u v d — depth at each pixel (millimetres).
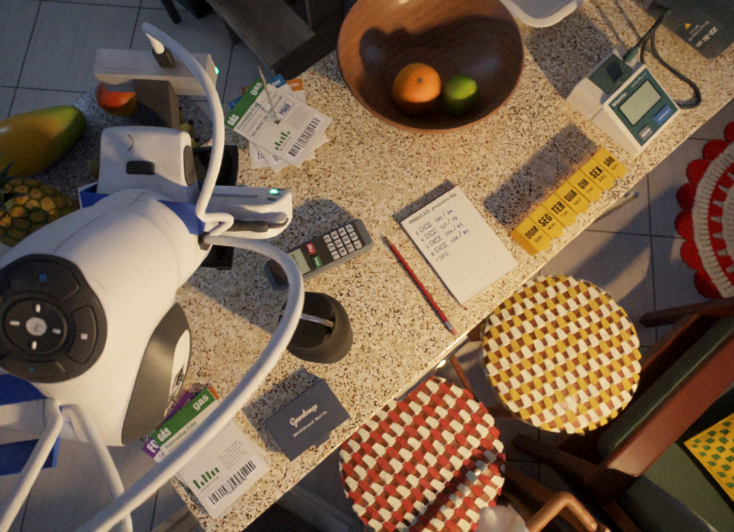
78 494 1516
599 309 969
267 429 628
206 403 628
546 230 664
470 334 1116
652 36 733
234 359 648
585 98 702
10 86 1850
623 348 945
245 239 310
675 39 769
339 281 674
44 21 1917
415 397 921
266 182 707
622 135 700
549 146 724
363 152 719
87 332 244
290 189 705
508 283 675
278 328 205
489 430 909
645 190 1767
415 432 905
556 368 934
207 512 601
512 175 712
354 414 633
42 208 686
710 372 1042
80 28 1911
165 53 348
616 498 983
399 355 651
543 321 955
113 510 171
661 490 955
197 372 644
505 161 717
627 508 1029
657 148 724
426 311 665
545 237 662
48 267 240
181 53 303
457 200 695
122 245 272
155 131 353
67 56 1881
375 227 692
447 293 671
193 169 378
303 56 1717
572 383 936
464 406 918
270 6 1646
